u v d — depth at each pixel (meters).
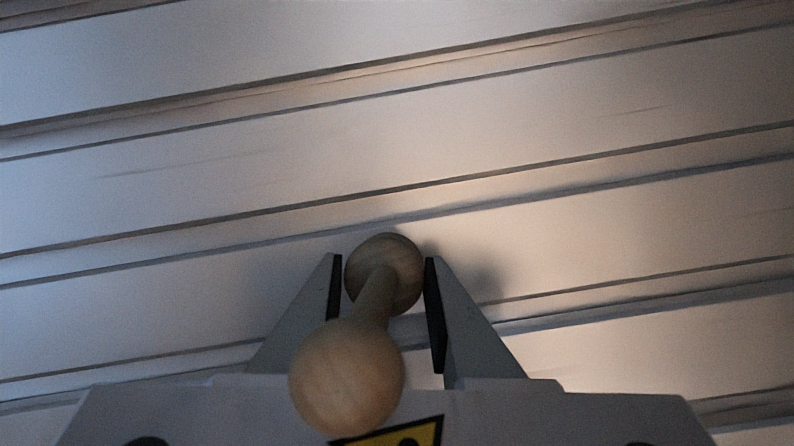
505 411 0.073
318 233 0.165
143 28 0.164
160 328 0.166
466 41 0.161
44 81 0.166
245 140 0.164
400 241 0.139
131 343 0.167
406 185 0.163
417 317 0.176
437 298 0.124
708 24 0.171
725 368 0.161
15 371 0.168
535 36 0.162
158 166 0.165
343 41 0.163
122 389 0.072
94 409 0.069
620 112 0.160
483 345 0.109
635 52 0.160
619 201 0.161
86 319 0.167
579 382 0.163
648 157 0.172
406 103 0.162
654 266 0.161
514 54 0.173
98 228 0.166
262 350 0.103
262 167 0.164
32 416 0.168
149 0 0.176
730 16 0.170
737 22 0.170
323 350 0.055
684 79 0.160
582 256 0.162
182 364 0.179
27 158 0.166
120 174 0.166
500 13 0.161
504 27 0.161
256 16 0.163
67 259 0.179
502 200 0.174
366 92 0.175
